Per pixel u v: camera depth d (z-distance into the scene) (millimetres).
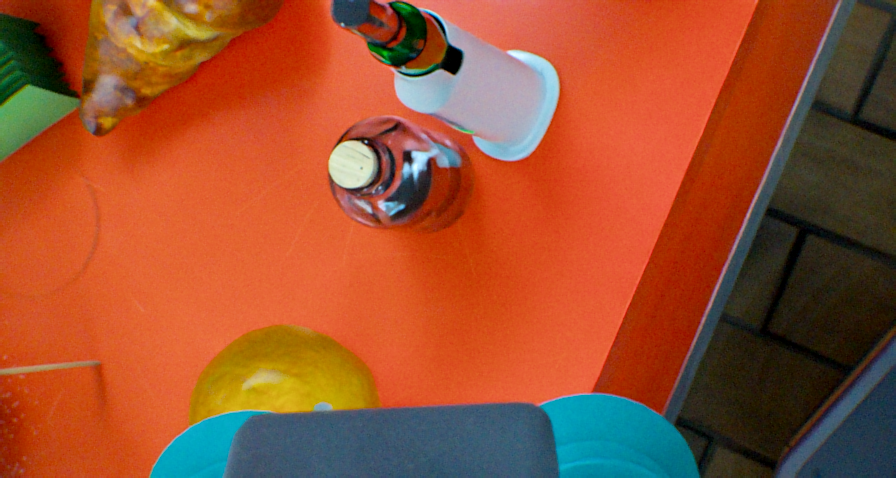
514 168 623
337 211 641
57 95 648
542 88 606
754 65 858
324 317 640
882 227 1429
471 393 625
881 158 1431
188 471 231
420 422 158
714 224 1005
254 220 649
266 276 647
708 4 607
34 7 676
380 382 634
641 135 612
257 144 650
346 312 638
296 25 647
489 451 152
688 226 876
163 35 611
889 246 1427
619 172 613
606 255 614
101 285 665
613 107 615
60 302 669
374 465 150
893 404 1176
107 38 624
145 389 658
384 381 634
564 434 230
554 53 621
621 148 613
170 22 607
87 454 664
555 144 620
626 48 614
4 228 676
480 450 152
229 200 652
